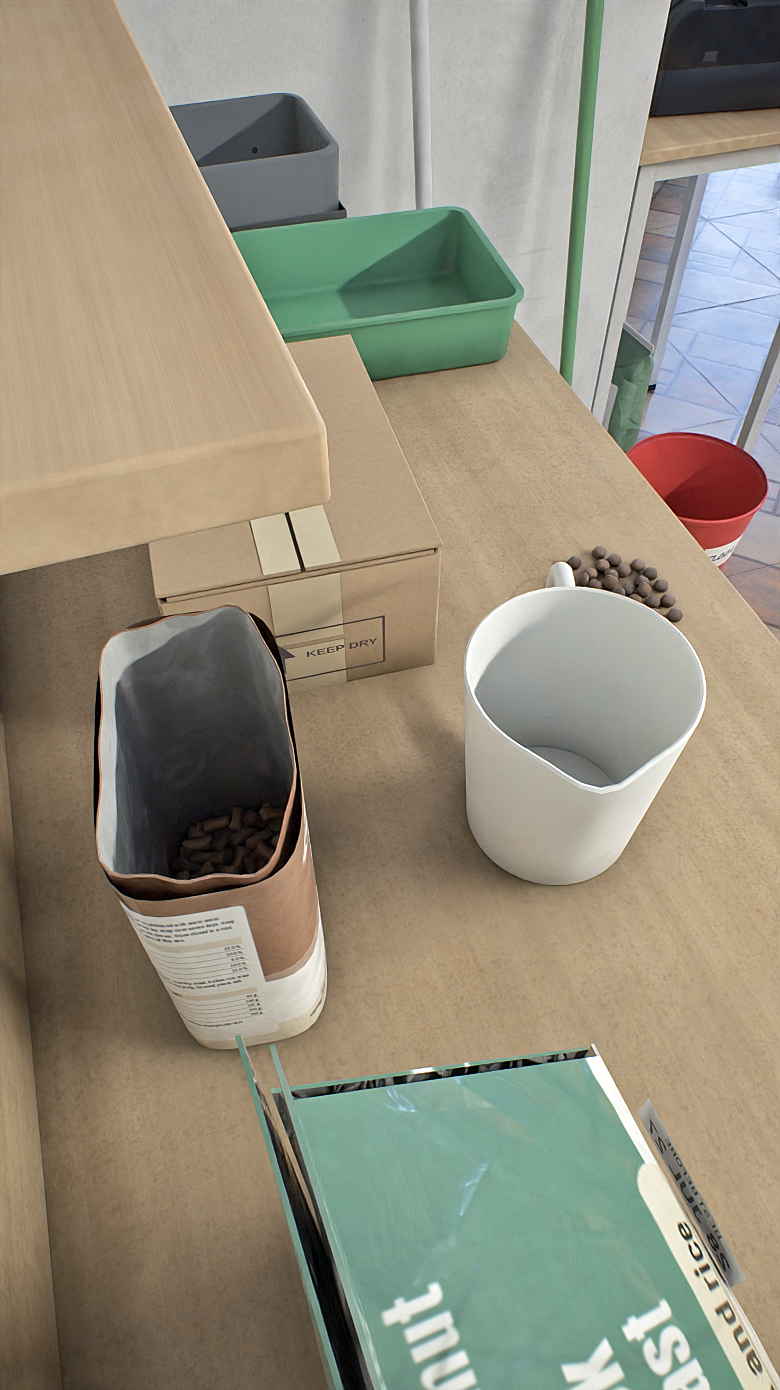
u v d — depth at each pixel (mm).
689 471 1919
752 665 696
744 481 1841
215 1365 426
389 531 608
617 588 735
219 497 158
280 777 563
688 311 2688
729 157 1540
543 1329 226
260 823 588
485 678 557
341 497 630
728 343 2577
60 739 653
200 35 1121
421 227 1030
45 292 182
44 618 729
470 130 1312
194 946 399
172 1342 431
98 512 152
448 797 622
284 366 165
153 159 223
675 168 1523
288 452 156
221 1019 472
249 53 1152
